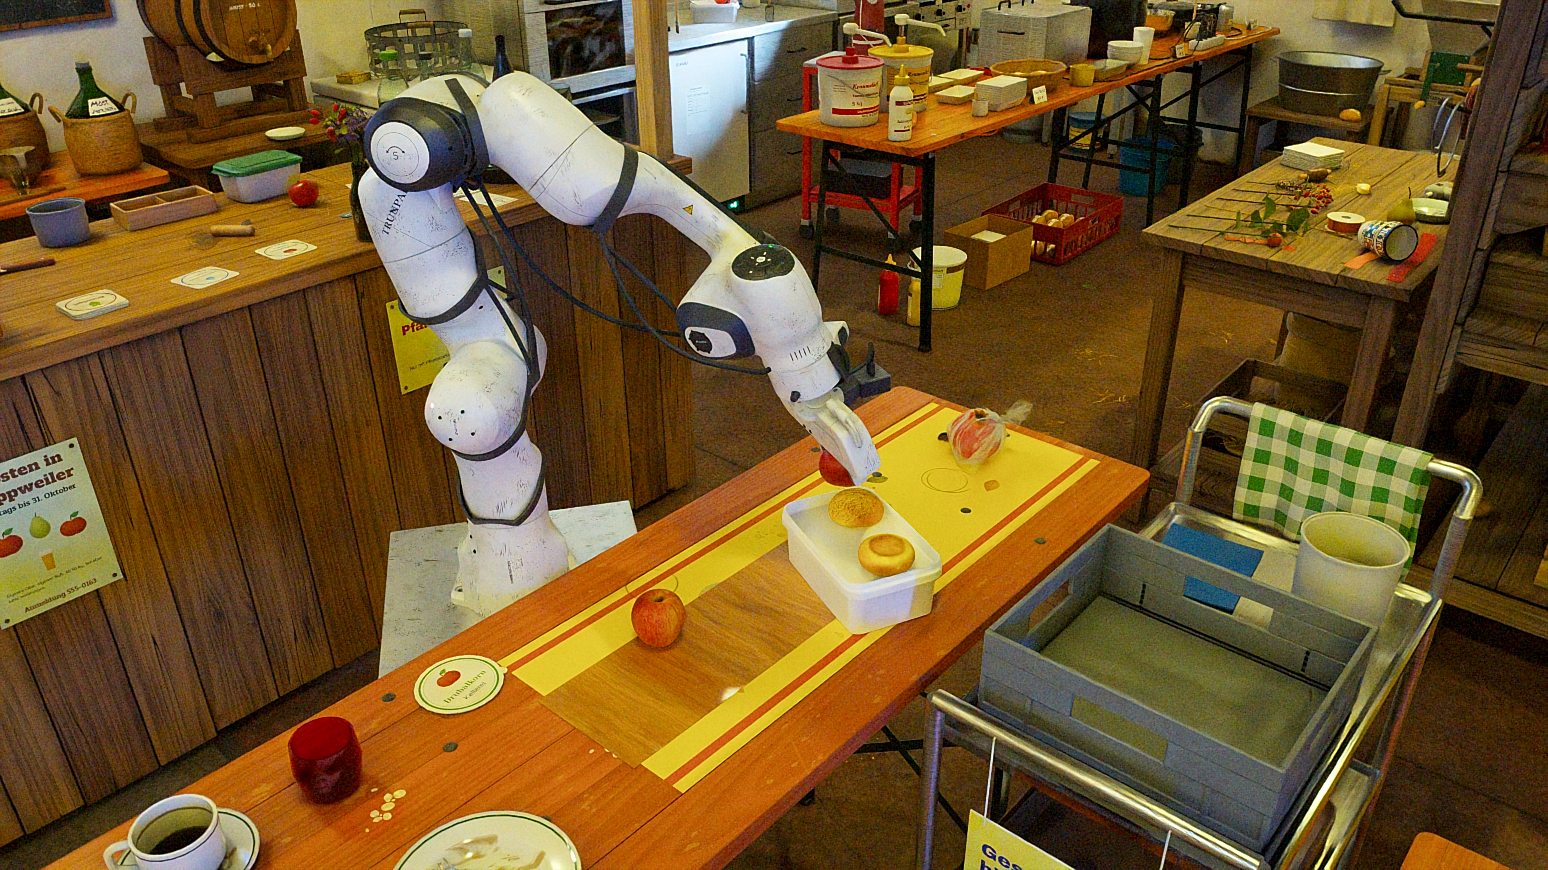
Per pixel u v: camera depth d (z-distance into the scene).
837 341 1.374
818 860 2.100
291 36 3.714
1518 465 2.959
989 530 1.674
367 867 1.137
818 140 5.800
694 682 1.381
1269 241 2.628
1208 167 6.292
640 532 1.677
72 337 1.894
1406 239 2.542
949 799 2.229
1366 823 1.729
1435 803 2.198
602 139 1.292
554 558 1.589
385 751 1.282
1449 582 1.518
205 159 3.533
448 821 1.190
